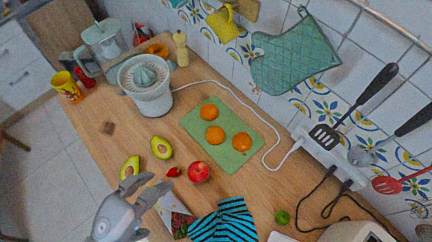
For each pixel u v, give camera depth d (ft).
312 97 2.039
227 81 3.087
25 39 4.545
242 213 2.194
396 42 1.196
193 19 2.797
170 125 2.720
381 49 1.296
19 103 5.412
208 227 2.112
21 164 5.133
